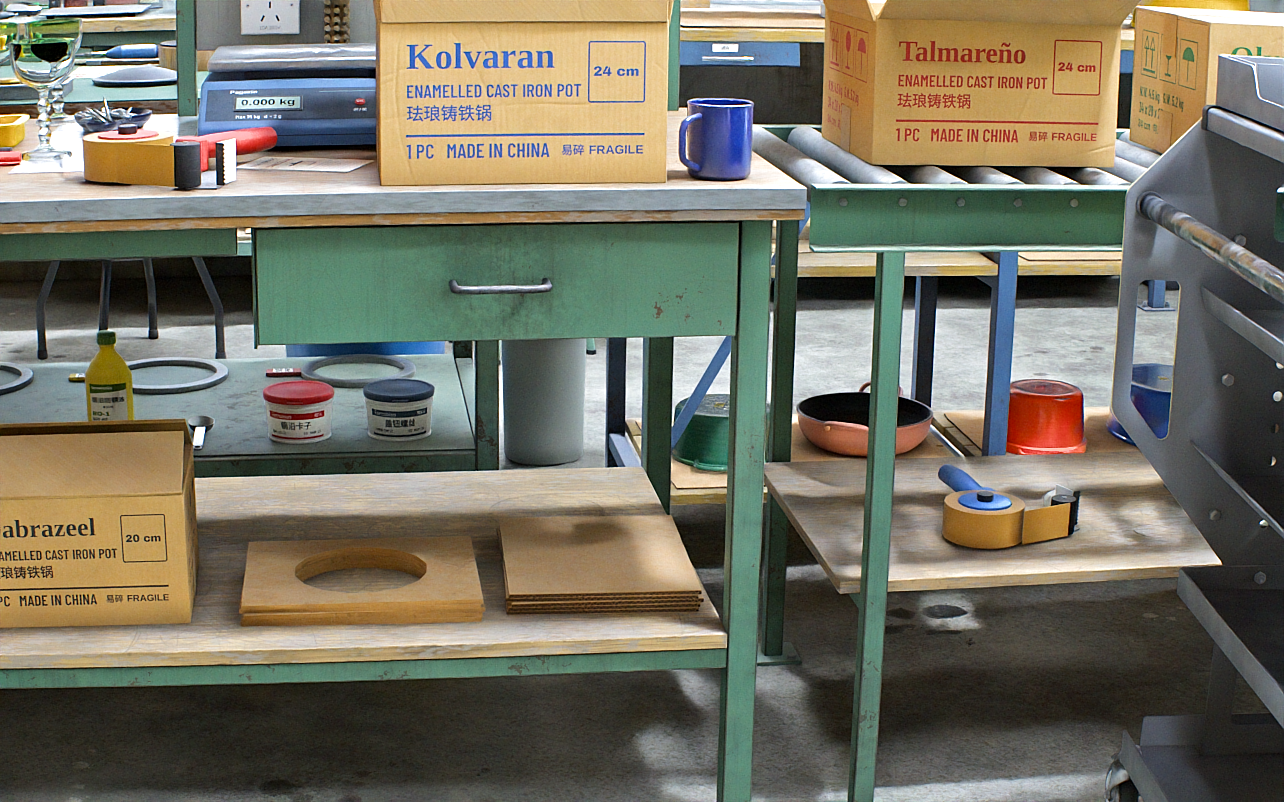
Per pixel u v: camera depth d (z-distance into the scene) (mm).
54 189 2278
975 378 4904
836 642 3213
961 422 3898
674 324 2376
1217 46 2551
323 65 2653
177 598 2496
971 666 3116
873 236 2414
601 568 2650
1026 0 2439
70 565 2462
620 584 2592
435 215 2277
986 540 2648
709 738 2851
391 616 2522
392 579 2682
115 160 2287
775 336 3008
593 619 2552
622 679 3058
